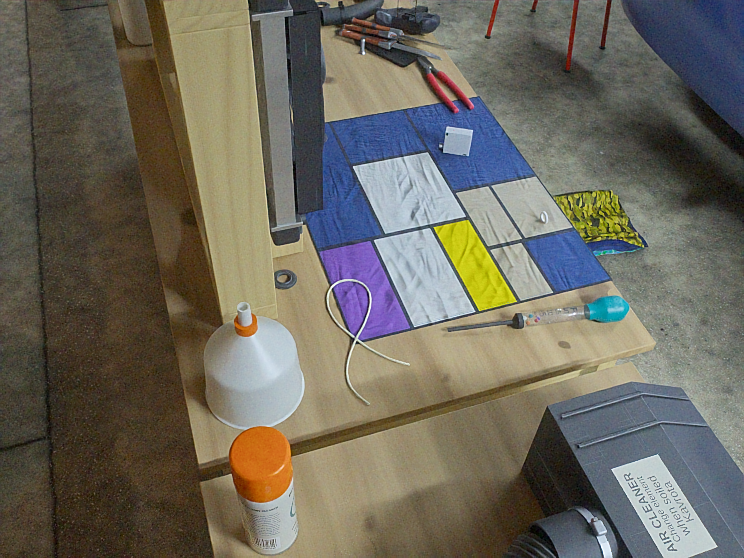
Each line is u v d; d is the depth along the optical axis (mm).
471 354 1174
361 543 904
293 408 1091
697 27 2183
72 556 1728
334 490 949
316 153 1054
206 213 992
